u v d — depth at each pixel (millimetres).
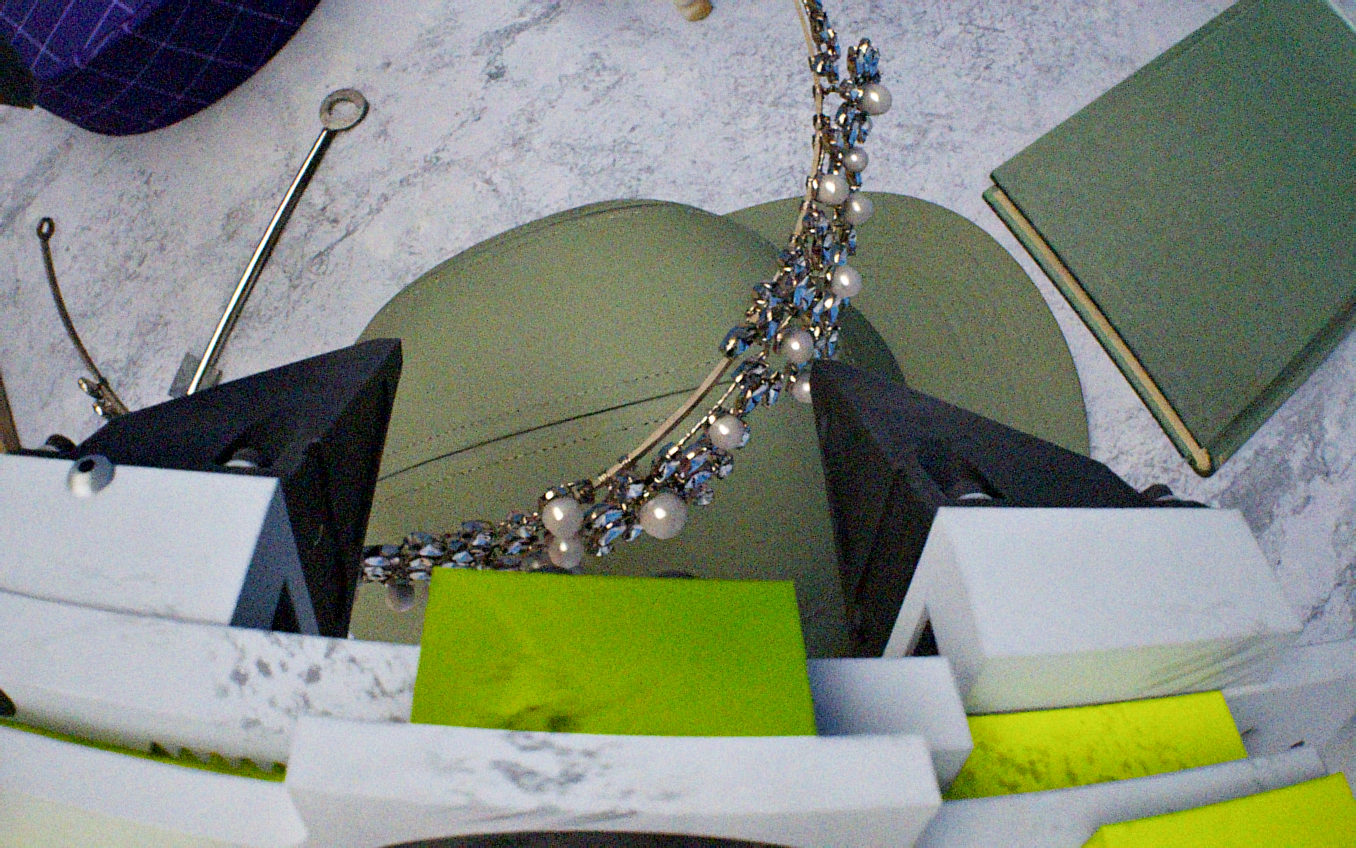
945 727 77
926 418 135
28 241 382
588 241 253
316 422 114
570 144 359
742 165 350
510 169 359
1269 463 304
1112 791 73
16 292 376
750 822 59
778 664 68
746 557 229
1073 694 90
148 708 68
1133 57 347
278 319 354
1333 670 96
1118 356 316
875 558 124
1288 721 100
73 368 361
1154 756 85
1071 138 319
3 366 367
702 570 227
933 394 311
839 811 59
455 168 362
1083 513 101
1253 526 300
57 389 360
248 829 62
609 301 241
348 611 123
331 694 73
